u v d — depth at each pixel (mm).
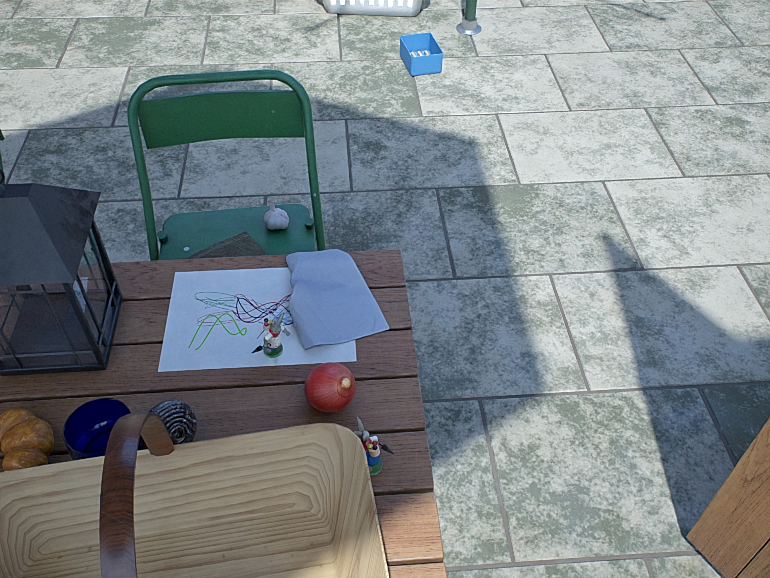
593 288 2234
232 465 897
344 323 1151
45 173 2598
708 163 2677
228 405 1047
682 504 1746
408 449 1000
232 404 1048
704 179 2613
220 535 907
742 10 3512
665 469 1809
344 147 2728
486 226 2428
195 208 2477
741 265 2315
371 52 3219
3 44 3220
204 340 1129
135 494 889
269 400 1054
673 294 2220
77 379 1077
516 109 2915
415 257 2321
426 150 2720
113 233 2386
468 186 2580
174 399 1053
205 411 1040
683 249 2358
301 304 1136
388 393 1064
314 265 1218
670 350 2069
